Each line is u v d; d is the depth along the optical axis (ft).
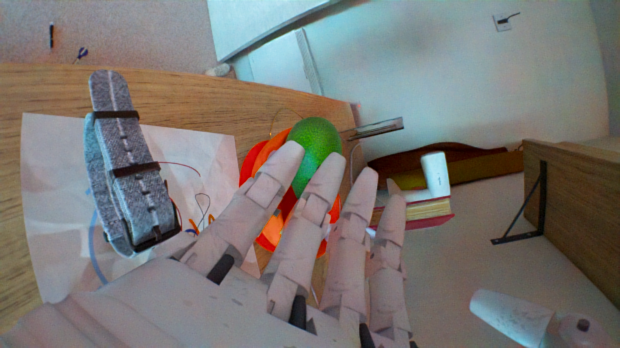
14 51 1.028
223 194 0.598
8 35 0.940
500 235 1.463
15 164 0.169
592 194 0.684
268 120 0.887
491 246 1.396
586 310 0.560
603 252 0.594
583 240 0.753
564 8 1.971
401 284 0.233
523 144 1.385
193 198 0.500
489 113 3.131
